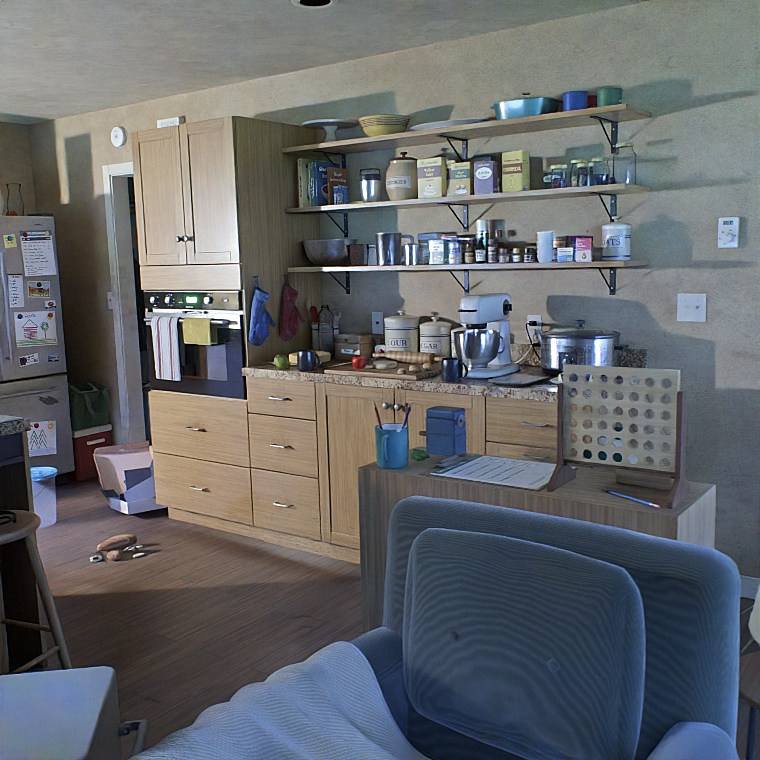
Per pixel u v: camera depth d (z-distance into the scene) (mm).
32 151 6054
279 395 4100
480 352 3585
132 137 4474
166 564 4108
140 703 2820
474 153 4002
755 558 3496
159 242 4471
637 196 3581
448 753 1827
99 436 5824
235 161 4076
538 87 3773
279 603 3605
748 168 3314
